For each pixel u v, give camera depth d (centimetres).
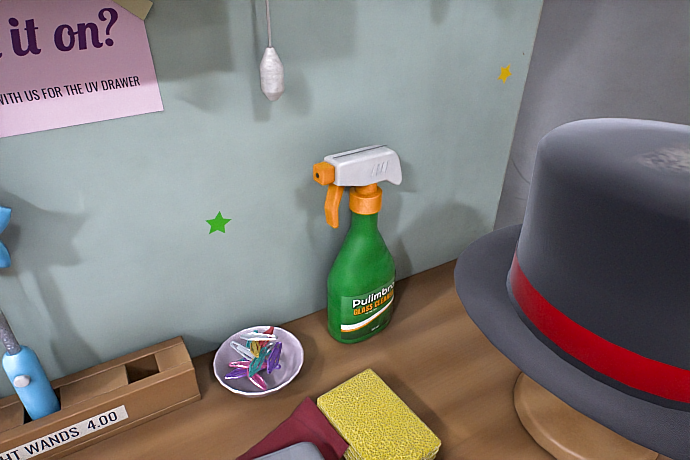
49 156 34.3
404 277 62.6
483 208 64.3
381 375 49.0
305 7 38.7
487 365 50.3
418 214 58.1
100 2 31.5
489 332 34.8
